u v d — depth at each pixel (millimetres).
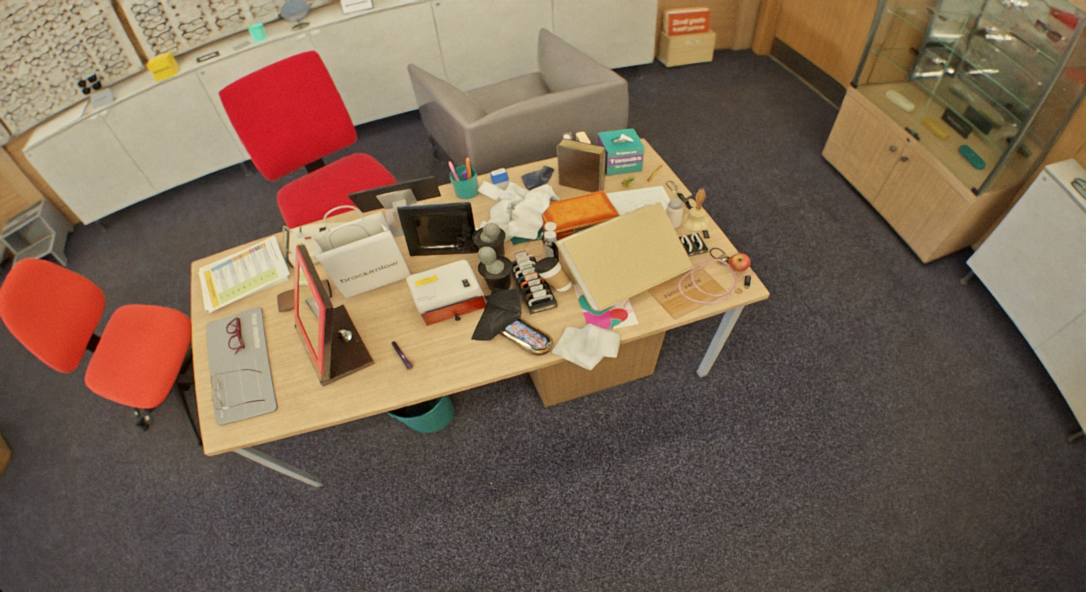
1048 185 1685
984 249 2179
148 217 2850
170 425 2078
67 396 2133
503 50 2853
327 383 1431
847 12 2707
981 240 2485
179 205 2890
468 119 2085
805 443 2024
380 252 1495
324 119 2206
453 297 1472
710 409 2128
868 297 2408
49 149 2086
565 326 1534
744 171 2886
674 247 1560
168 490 1895
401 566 1776
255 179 2972
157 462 1968
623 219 1506
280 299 1574
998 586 1549
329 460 2018
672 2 3172
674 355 2270
